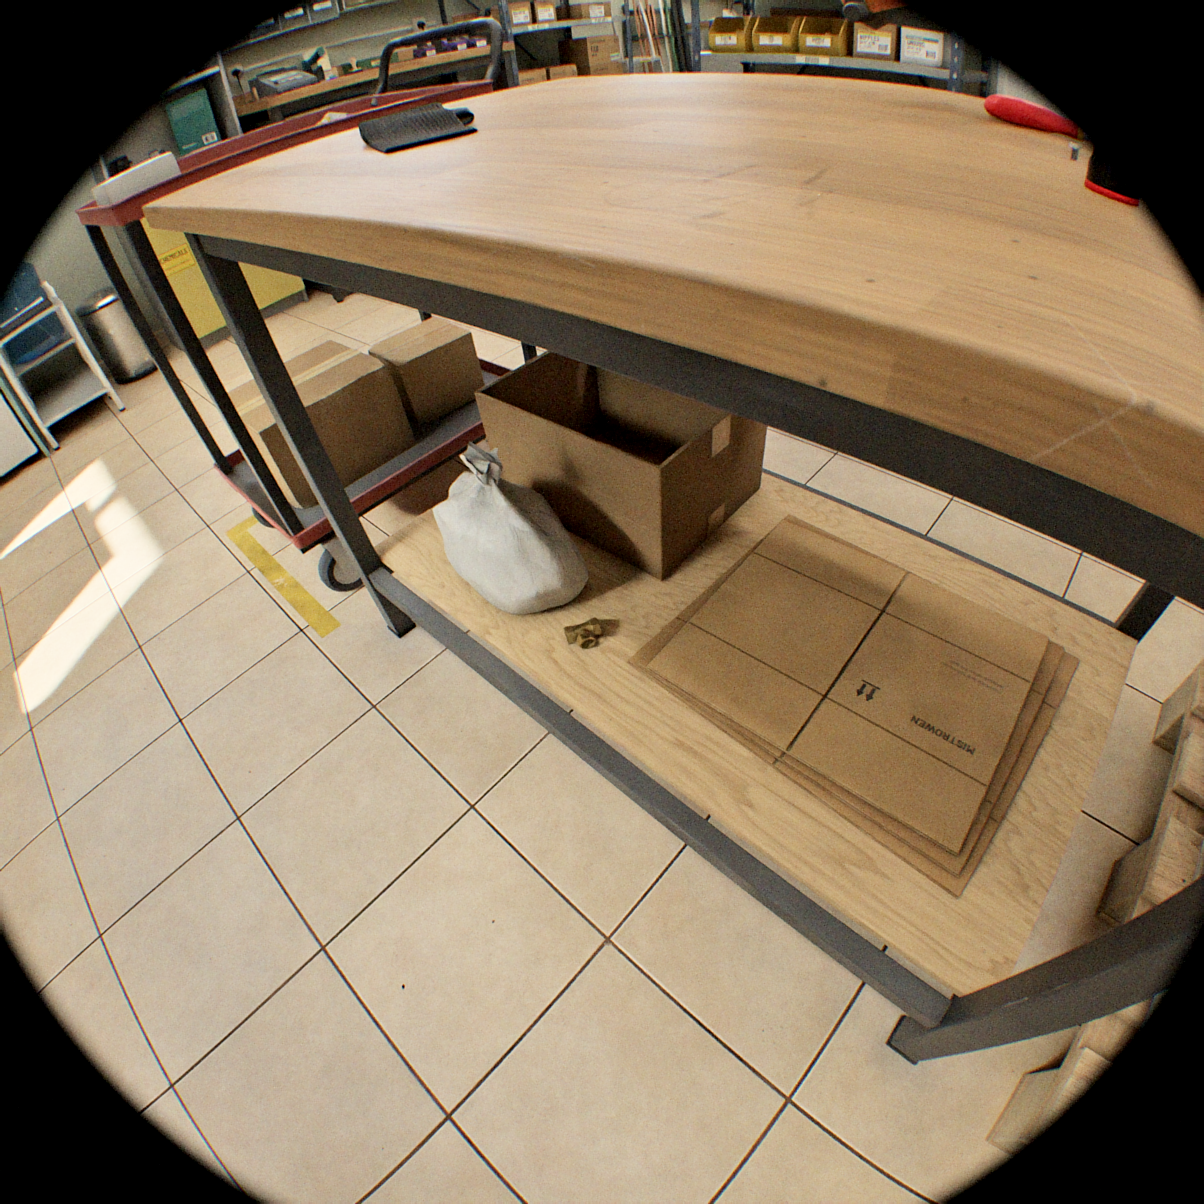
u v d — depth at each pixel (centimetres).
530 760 99.2
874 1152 59.5
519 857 88.6
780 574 91.4
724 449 90.9
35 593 145.0
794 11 175.7
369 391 118.0
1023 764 68.5
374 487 118.2
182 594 136.8
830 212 24.0
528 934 81.1
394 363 126.8
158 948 82.4
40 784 103.9
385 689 112.0
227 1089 69.0
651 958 77.6
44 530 165.9
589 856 87.7
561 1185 61.0
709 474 91.0
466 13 263.5
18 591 146.8
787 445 150.9
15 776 105.5
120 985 78.4
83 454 196.5
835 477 140.5
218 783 101.6
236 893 87.9
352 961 80.3
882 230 22.0
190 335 81.3
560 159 37.0
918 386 17.1
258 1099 68.3
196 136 210.3
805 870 64.5
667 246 22.3
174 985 78.6
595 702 81.9
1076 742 70.1
